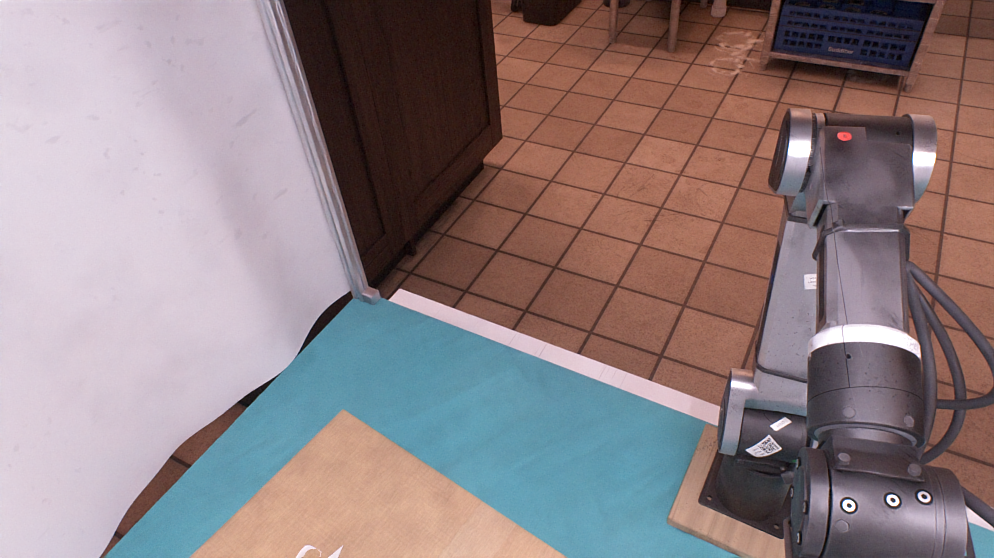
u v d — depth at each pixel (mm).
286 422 870
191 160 710
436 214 2295
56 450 693
